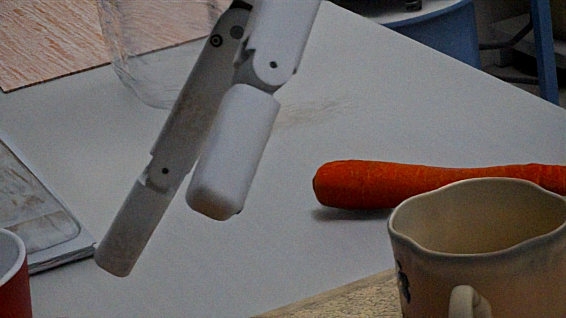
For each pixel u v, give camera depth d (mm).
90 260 815
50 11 1345
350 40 1116
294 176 880
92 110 1062
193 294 754
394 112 954
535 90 3482
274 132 956
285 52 336
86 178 935
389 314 690
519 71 3626
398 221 563
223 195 322
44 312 763
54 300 774
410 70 1027
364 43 1103
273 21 337
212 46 407
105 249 423
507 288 524
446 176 791
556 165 784
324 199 811
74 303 767
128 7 1311
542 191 561
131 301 758
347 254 767
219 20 407
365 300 708
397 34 1110
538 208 566
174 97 1058
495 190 579
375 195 800
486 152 865
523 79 3316
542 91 3168
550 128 883
